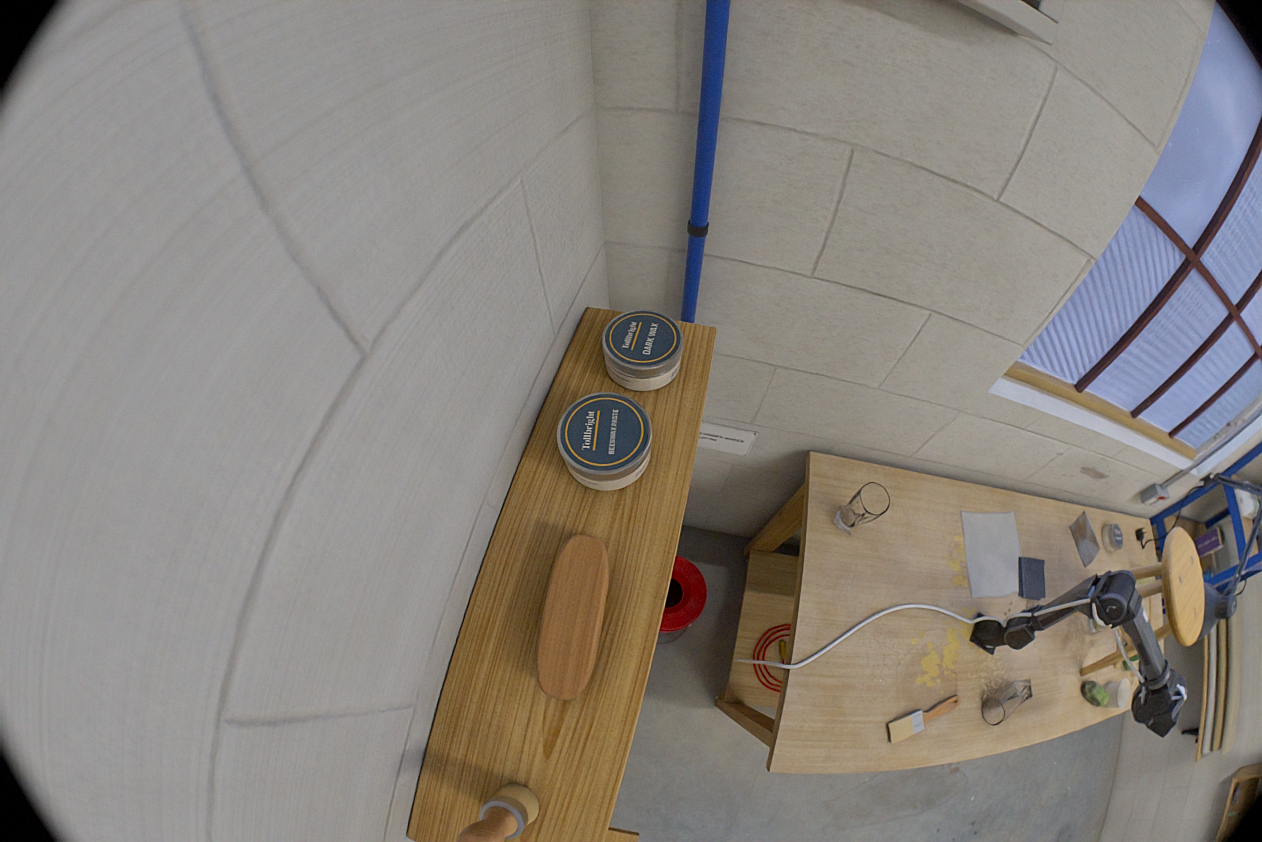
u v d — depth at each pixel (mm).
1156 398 487
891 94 311
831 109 355
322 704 167
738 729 1277
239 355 116
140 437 71
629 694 334
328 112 117
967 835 802
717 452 1118
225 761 81
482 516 392
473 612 372
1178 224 214
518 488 447
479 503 382
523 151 306
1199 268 215
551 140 348
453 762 285
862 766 567
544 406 504
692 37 323
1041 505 846
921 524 849
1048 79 189
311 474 170
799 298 619
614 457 413
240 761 91
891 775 1085
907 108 317
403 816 234
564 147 382
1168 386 440
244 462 126
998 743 523
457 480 333
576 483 451
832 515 873
